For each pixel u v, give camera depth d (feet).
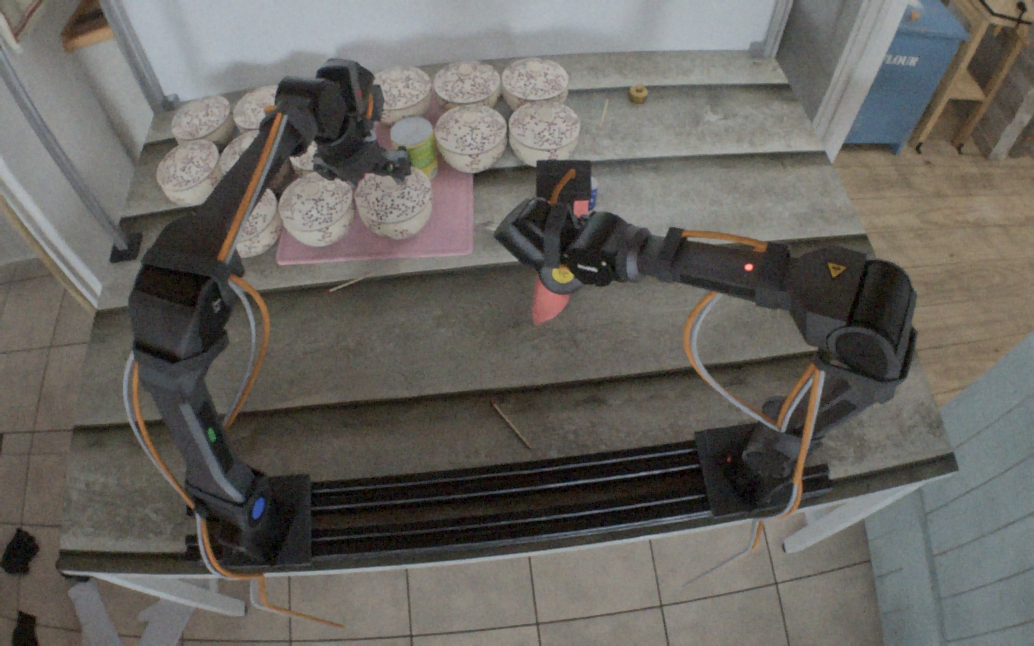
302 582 4.854
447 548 2.707
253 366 3.247
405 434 3.078
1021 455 3.134
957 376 5.813
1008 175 7.324
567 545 2.820
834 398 1.961
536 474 2.876
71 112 4.150
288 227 3.393
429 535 2.730
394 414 3.129
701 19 4.351
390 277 3.530
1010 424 3.261
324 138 2.461
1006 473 3.266
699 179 3.920
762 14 4.335
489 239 3.665
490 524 2.739
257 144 2.057
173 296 1.733
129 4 3.512
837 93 5.299
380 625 4.708
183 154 3.522
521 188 3.859
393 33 4.178
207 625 4.622
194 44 3.929
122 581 3.054
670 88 4.355
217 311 1.821
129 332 3.338
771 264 1.768
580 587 4.888
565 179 2.347
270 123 2.126
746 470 2.644
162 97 4.223
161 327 1.736
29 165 3.624
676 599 4.833
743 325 3.398
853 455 3.024
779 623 4.709
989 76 6.998
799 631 4.667
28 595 4.557
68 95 4.085
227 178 1.957
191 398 1.855
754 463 2.482
